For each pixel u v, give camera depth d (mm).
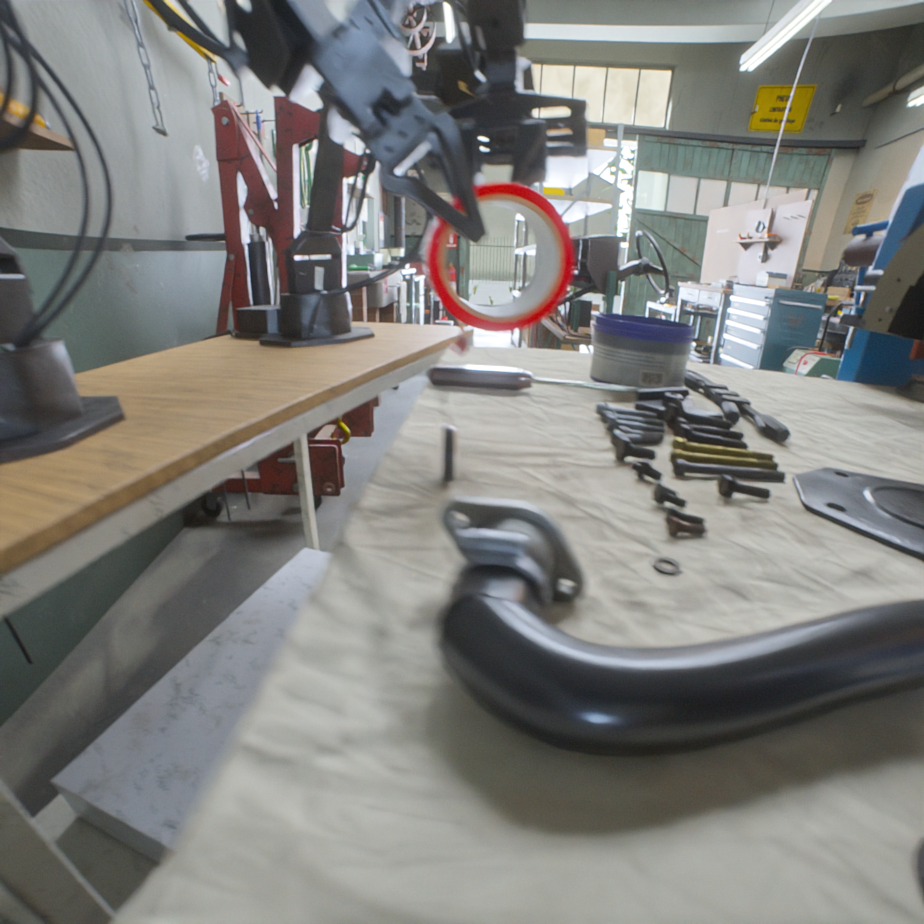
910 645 151
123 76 1295
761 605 224
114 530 322
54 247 1103
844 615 162
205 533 1832
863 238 823
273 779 143
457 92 484
